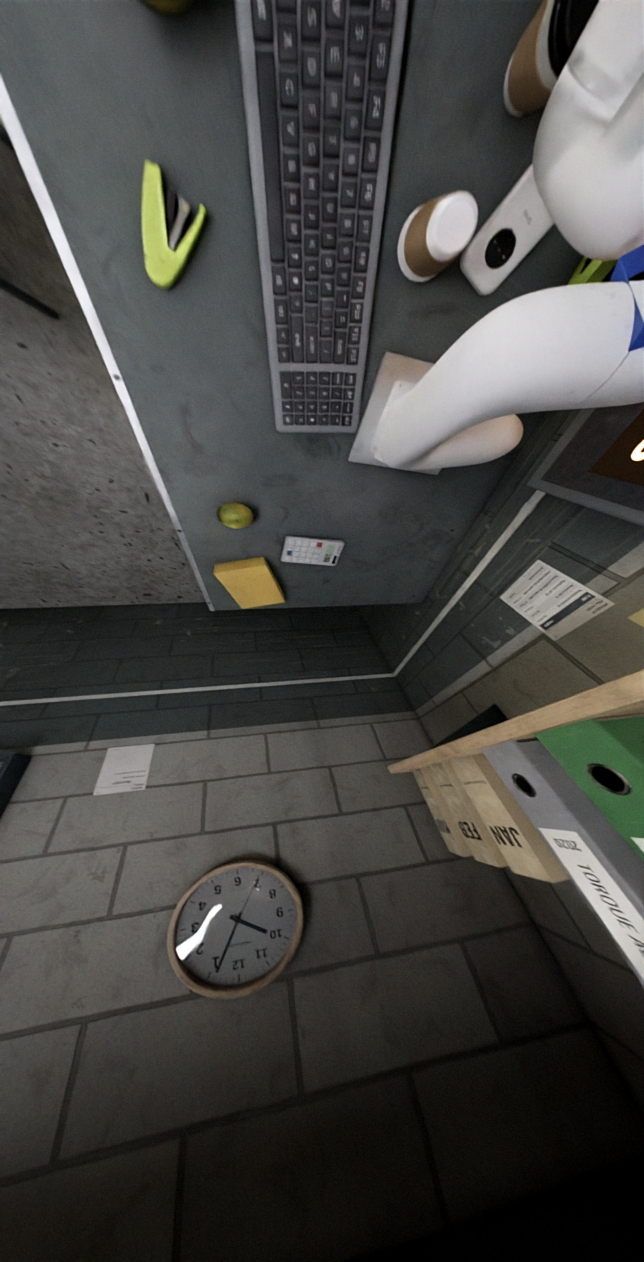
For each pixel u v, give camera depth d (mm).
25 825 896
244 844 887
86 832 890
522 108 295
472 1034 643
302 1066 602
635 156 179
